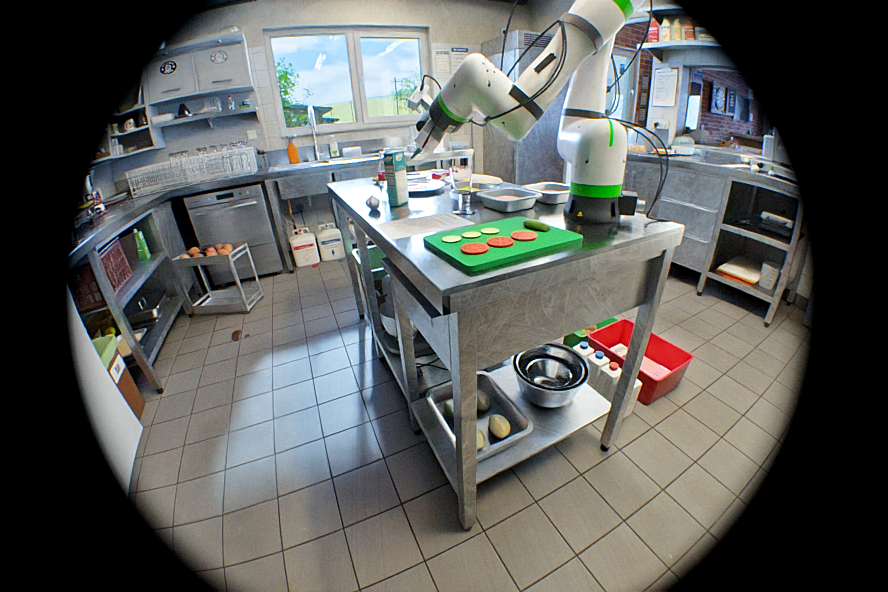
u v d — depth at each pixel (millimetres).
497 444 959
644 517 942
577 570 832
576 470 1128
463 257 629
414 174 1788
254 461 1219
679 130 2488
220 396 1552
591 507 999
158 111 2440
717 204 1884
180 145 2642
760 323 1801
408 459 1218
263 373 1706
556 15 3149
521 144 3349
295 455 1246
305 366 1745
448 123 809
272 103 2842
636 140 2449
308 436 1330
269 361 1797
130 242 1675
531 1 3376
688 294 2185
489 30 3367
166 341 2019
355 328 2056
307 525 996
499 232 756
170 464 1184
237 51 2326
